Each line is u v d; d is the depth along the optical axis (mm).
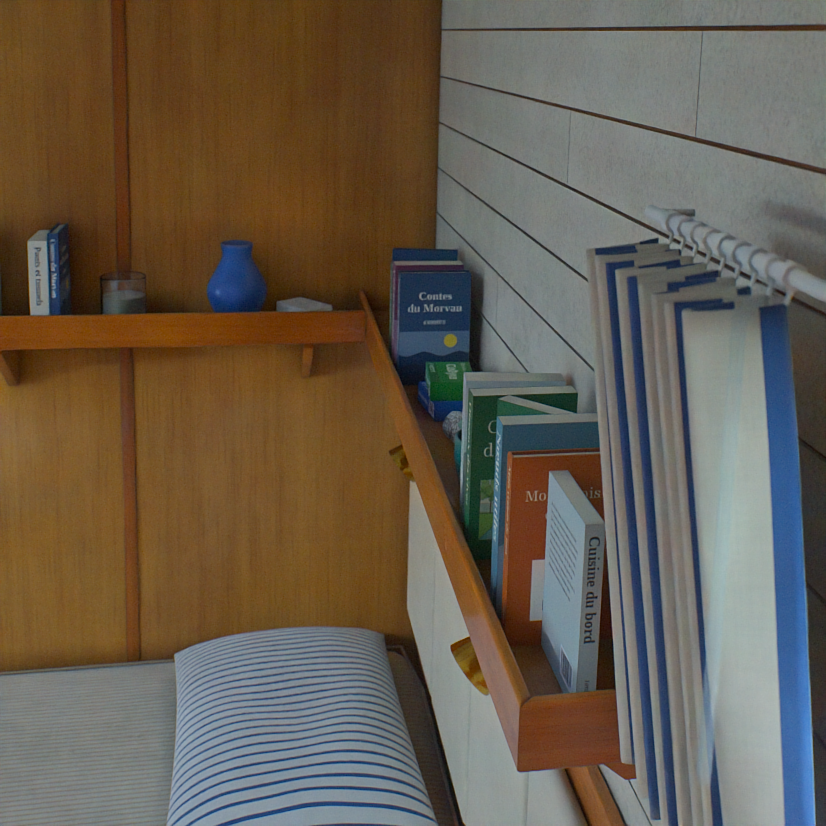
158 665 2202
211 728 1810
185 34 2031
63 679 2138
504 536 991
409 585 2233
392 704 1919
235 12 2042
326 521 2257
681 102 923
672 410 603
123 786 1829
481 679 1205
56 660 2196
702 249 880
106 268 2078
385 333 2024
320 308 2051
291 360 2182
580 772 1163
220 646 2071
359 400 2225
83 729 1975
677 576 645
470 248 1839
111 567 2184
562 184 1296
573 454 983
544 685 936
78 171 2037
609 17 1111
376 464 2257
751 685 590
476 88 1785
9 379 2032
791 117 733
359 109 2120
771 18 761
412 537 2188
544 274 1365
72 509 2148
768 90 766
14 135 2003
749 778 596
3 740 1935
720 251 644
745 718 593
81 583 2178
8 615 2160
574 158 1235
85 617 2192
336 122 2115
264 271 2139
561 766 857
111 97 2025
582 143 1204
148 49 2023
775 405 572
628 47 1055
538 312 1395
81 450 2131
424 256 1881
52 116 2011
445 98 2079
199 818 1644
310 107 2100
